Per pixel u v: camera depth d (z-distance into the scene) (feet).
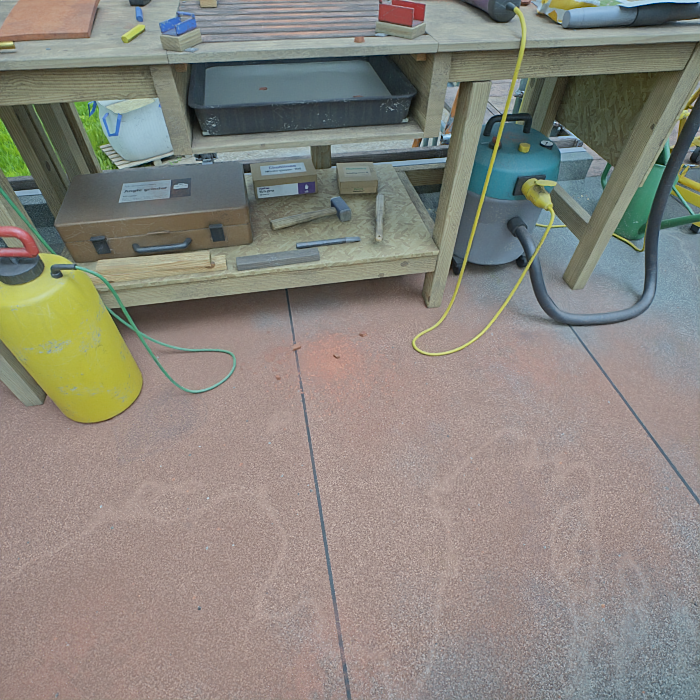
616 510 3.551
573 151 6.693
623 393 4.317
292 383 4.343
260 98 3.799
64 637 2.920
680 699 2.759
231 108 3.215
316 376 4.395
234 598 3.091
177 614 3.020
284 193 5.097
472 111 3.490
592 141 4.888
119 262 4.002
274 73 4.226
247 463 3.770
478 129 3.609
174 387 4.284
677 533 3.439
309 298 5.156
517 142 4.619
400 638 2.945
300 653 2.887
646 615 3.062
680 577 3.228
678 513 3.544
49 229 5.756
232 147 3.280
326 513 3.490
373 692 2.753
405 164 6.327
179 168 4.644
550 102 5.274
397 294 5.232
